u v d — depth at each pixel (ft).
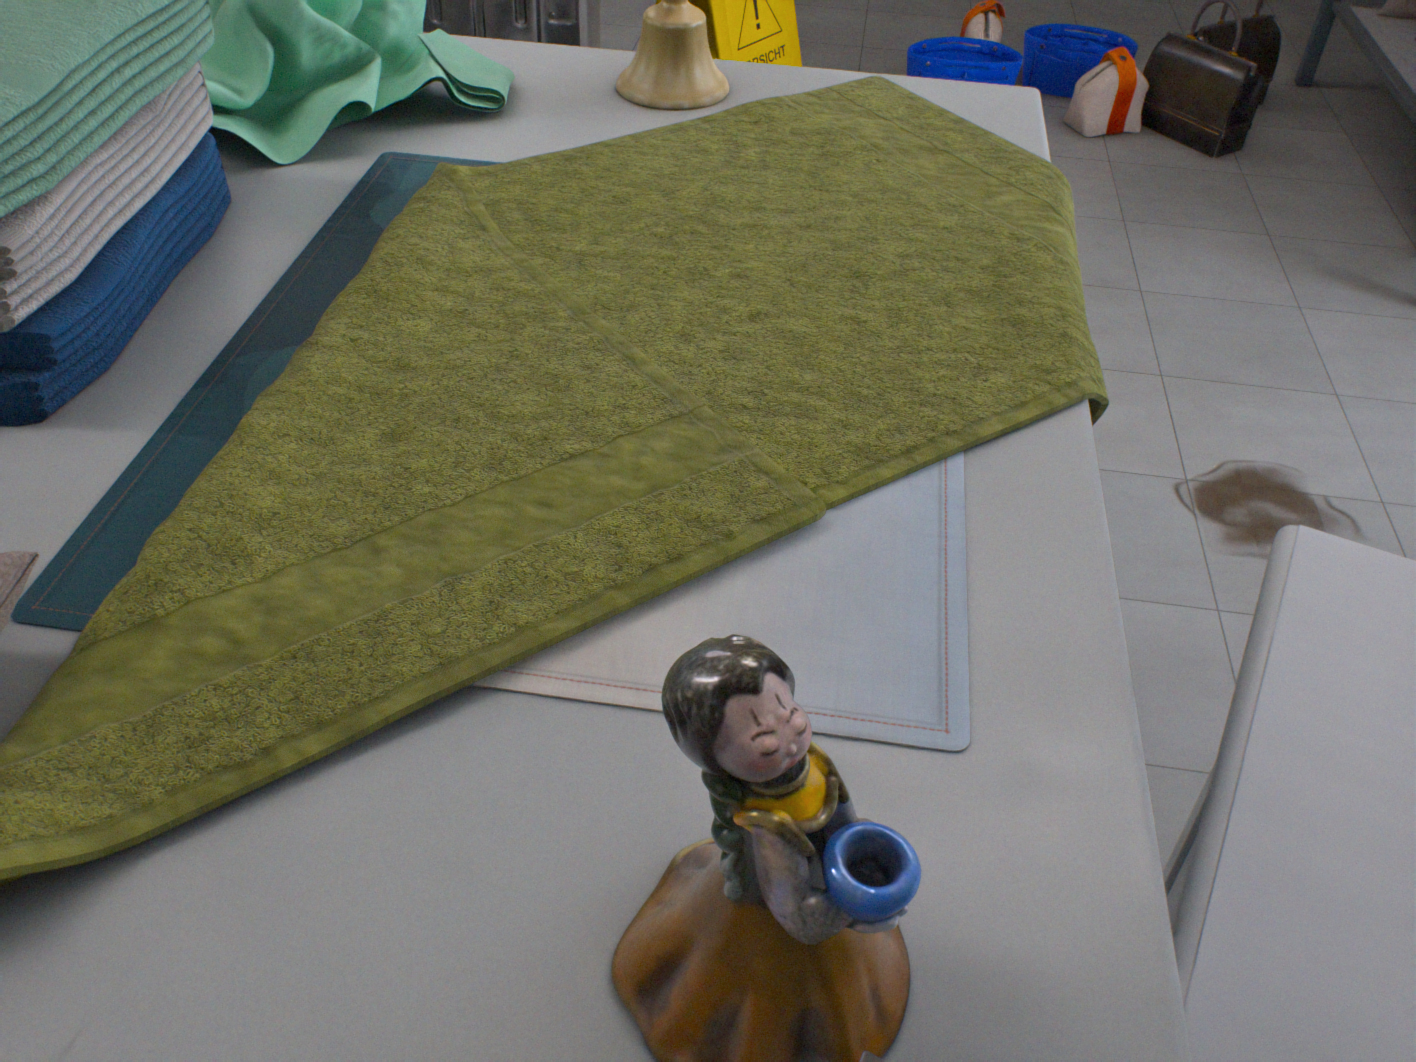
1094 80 9.656
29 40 1.868
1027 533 1.796
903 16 11.835
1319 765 2.104
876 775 1.455
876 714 1.521
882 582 1.700
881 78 3.062
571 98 2.935
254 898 1.304
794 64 9.190
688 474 1.822
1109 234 8.602
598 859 1.355
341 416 1.887
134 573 1.600
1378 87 10.880
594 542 1.701
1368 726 2.174
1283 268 8.320
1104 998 1.253
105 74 1.938
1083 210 8.867
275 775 1.403
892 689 1.553
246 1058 1.176
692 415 1.933
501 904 1.309
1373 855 1.970
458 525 1.716
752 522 1.745
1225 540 6.170
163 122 2.166
